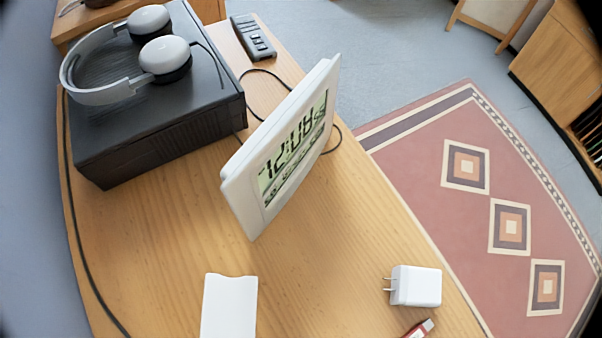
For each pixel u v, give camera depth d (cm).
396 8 196.0
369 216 35.4
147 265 30.7
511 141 141.3
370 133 135.0
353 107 142.7
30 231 23.9
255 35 47.9
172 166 36.9
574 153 142.3
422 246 33.9
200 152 38.1
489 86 162.9
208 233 33.1
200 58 35.0
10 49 28.1
